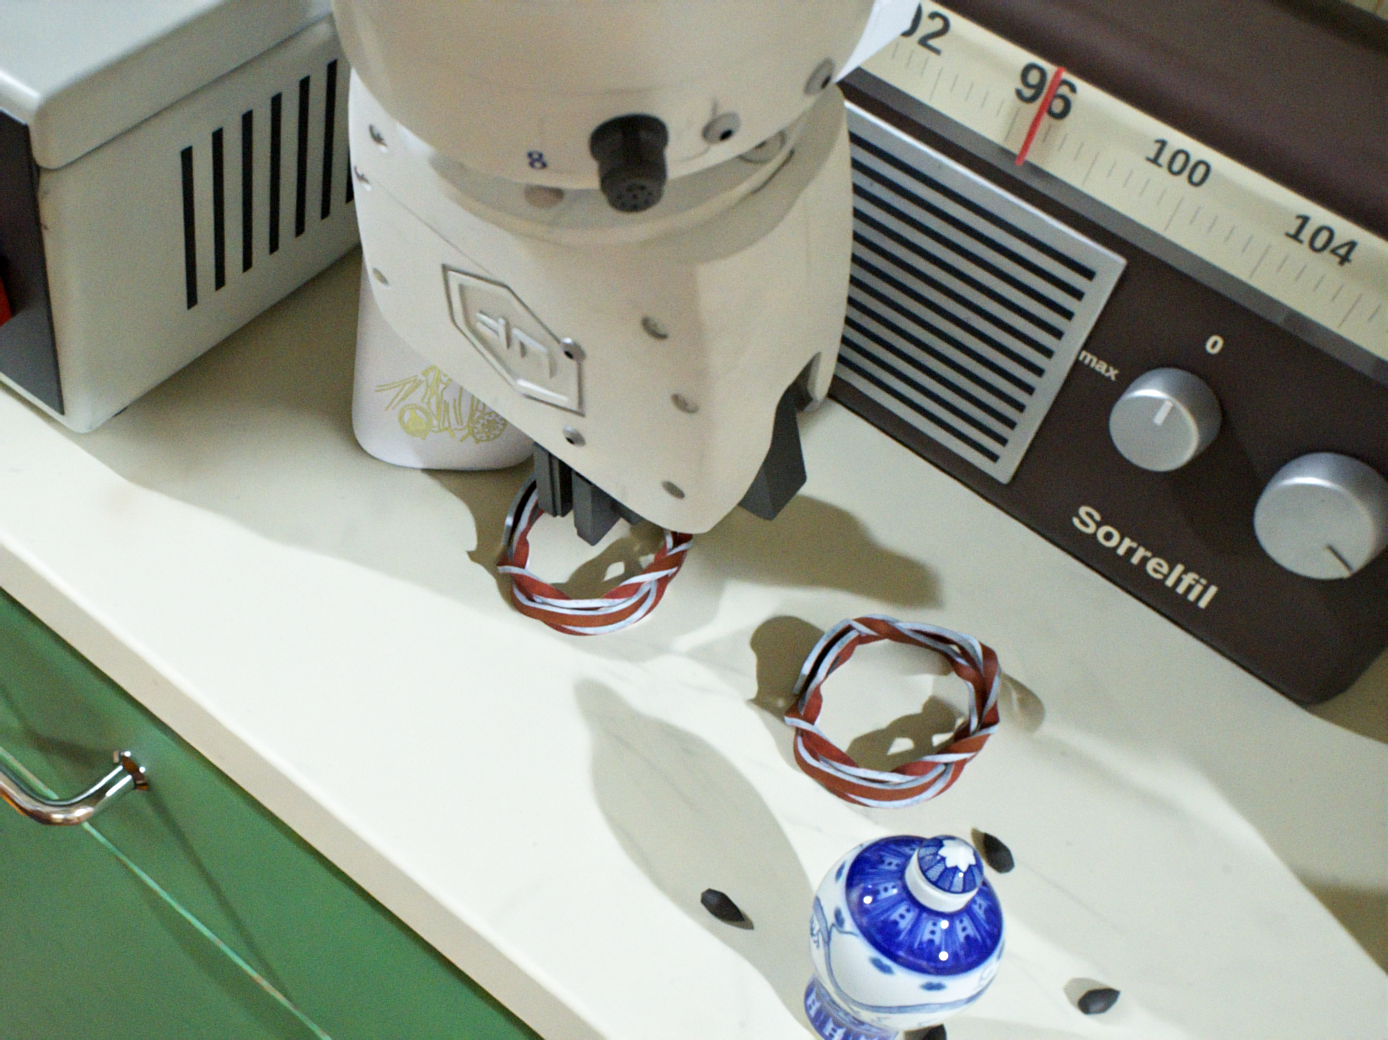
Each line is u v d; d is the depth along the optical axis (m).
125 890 0.628
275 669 0.445
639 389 0.306
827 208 0.279
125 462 0.487
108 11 0.411
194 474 0.487
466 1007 0.473
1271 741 0.460
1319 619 0.444
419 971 0.481
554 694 0.448
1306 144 0.381
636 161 0.227
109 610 0.453
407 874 0.412
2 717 0.607
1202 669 0.474
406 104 0.244
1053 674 0.468
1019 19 0.412
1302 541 0.419
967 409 0.487
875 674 0.462
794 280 0.283
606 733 0.442
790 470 0.354
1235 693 0.470
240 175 0.463
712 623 0.469
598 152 0.232
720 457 0.315
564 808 0.426
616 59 0.217
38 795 0.531
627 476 0.342
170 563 0.465
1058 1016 0.401
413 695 0.444
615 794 0.430
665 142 0.233
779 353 0.298
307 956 0.536
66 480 0.481
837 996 0.359
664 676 0.455
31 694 0.570
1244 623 0.461
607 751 0.438
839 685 0.459
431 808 0.422
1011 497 0.496
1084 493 0.476
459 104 0.235
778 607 0.475
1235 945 0.418
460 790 0.426
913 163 0.454
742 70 0.225
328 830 0.429
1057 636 0.477
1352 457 0.412
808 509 0.500
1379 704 0.472
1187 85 0.393
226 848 0.529
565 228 0.266
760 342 0.288
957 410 0.490
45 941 0.755
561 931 0.404
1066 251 0.436
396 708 0.441
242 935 0.567
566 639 0.460
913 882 0.339
